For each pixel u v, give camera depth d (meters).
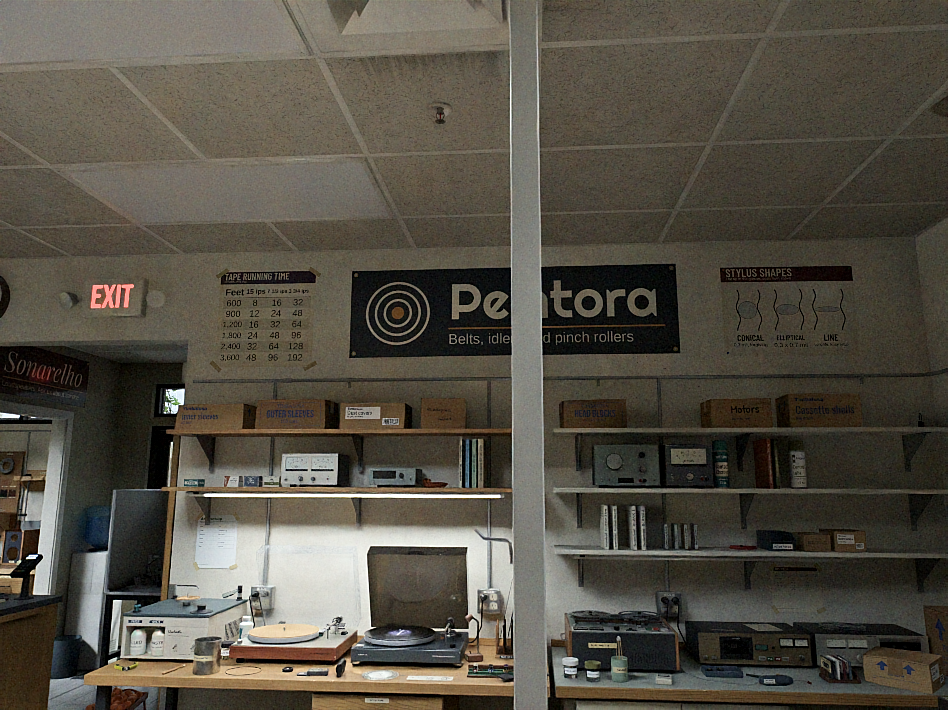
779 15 1.799
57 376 6.044
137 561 6.173
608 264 3.510
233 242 3.505
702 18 1.813
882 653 2.633
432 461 3.402
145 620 2.894
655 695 2.512
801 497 3.239
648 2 1.753
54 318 3.692
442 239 3.452
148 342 3.699
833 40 1.902
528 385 0.957
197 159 2.609
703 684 2.574
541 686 0.887
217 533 3.420
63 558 6.102
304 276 3.622
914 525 3.148
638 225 3.260
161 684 2.653
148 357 6.705
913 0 1.743
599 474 3.120
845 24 1.836
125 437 6.885
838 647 2.814
